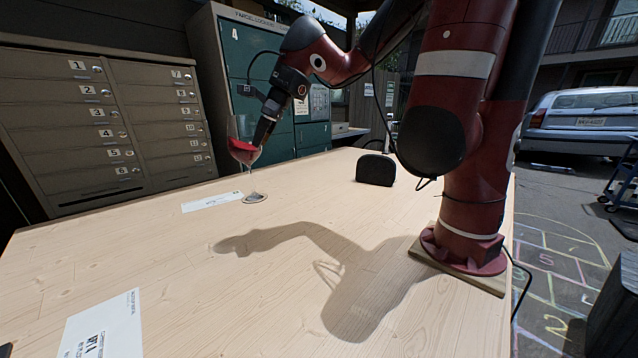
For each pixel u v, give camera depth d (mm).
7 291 468
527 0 348
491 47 266
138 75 999
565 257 1703
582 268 1592
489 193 456
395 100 4279
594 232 2029
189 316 408
